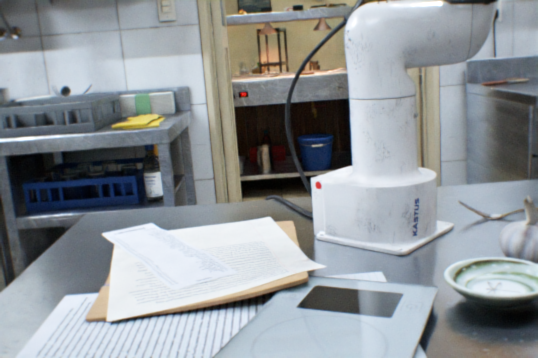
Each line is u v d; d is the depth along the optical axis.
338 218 0.748
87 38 2.554
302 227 0.832
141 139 2.006
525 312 0.533
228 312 0.577
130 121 2.144
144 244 0.786
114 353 0.513
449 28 0.700
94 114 2.154
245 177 4.647
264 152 4.733
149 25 2.549
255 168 4.931
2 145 1.999
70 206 2.165
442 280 0.617
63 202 2.161
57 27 2.541
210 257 0.709
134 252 0.756
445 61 0.728
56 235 2.733
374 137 0.716
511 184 0.982
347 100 5.193
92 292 0.653
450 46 0.709
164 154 2.046
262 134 5.346
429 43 0.701
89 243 0.830
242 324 0.550
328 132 5.356
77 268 0.733
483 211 0.845
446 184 2.727
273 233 0.792
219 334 0.533
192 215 0.936
